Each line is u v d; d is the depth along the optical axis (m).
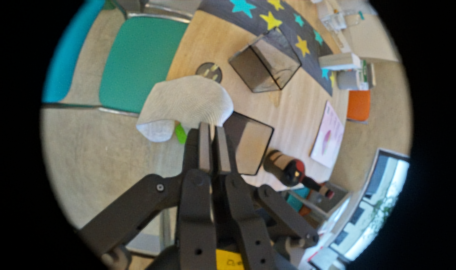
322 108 0.344
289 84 0.272
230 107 0.120
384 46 0.181
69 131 0.507
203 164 0.060
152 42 0.396
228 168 0.065
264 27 0.227
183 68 0.187
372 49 0.256
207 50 0.196
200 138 0.073
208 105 0.106
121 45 0.344
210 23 0.188
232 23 0.201
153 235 0.901
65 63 0.119
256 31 0.222
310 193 0.782
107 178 0.705
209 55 0.199
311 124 0.327
